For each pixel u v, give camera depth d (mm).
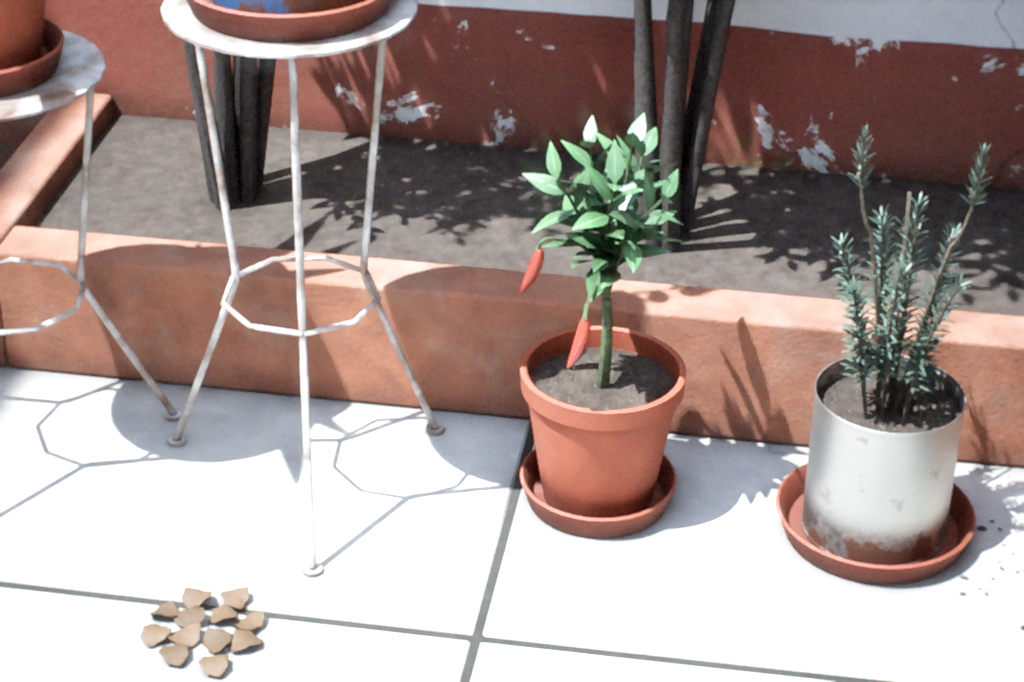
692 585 2208
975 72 2645
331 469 2380
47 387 2516
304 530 2280
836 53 2661
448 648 2114
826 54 2664
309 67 2785
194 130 2824
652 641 2129
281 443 2423
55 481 2351
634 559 2245
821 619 2163
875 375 2276
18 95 2123
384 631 2139
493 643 2126
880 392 2196
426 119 2797
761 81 2696
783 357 2375
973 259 2551
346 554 2245
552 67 2731
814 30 2650
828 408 2216
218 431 2442
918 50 2642
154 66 2820
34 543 2252
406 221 2611
